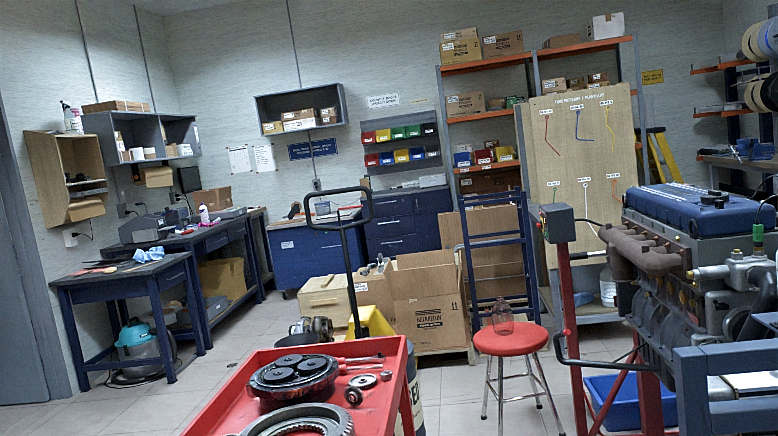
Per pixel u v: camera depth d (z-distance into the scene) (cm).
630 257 158.6
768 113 474.0
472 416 284.1
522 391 302.4
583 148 324.3
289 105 590.1
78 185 426.8
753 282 126.7
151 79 556.2
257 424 124.0
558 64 558.7
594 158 324.5
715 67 525.4
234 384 148.6
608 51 551.9
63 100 399.9
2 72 369.2
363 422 126.0
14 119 374.2
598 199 327.8
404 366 150.0
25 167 378.3
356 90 583.6
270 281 613.6
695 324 150.8
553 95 321.6
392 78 577.8
